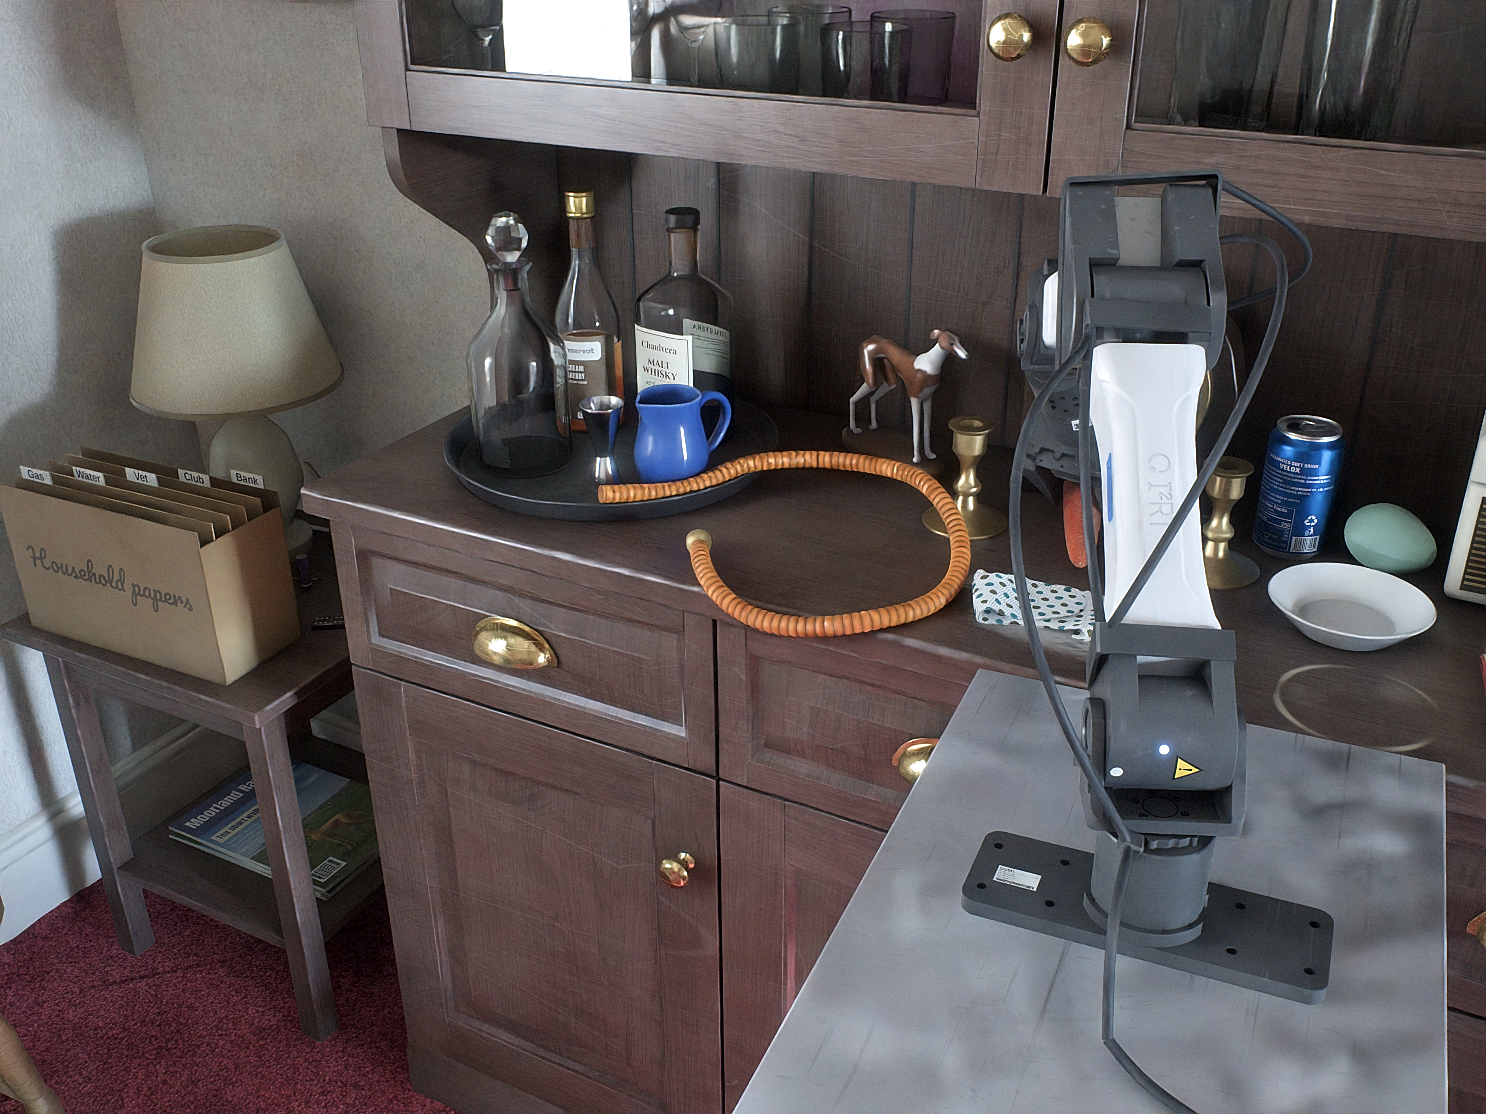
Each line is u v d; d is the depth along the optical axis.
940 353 1.385
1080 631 1.166
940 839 0.882
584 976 1.577
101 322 2.033
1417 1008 0.753
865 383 1.484
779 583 1.250
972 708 1.016
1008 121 1.102
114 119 1.983
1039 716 1.006
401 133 1.419
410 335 1.934
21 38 1.838
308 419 2.097
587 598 1.341
